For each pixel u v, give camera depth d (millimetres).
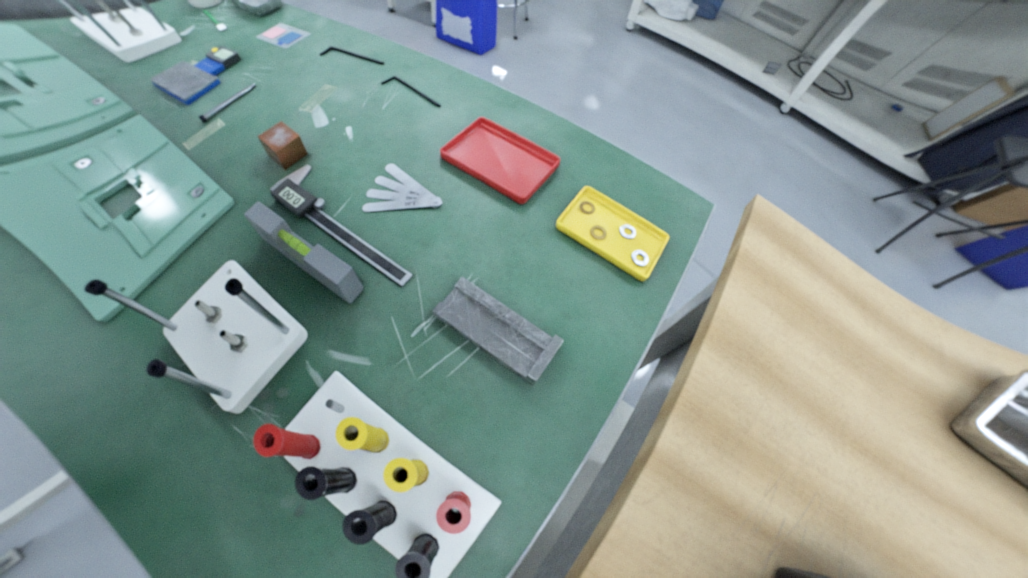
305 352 336
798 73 2045
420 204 419
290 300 358
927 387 317
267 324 326
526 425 326
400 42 1938
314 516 273
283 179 423
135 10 570
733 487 264
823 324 341
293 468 289
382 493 282
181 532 251
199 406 300
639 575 232
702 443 280
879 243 1590
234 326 322
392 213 415
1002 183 1538
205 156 438
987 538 259
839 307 354
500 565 271
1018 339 1385
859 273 380
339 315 356
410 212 418
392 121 485
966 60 1854
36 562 795
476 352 352
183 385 306
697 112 1869
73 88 468
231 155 441
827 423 293
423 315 364
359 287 361
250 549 253
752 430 287
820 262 380
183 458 277
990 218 1723
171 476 269
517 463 310
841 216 1642
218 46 539
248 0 651
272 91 506
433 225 412
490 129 486
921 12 1814
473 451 312
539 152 470
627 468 491
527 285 389
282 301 357
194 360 302
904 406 305
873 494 265
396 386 331
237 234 387
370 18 2068
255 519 265
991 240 1530
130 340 318
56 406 284
